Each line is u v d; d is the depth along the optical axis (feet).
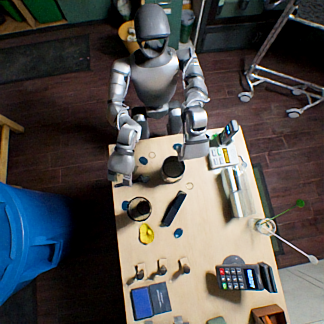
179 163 2.562
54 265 3.228
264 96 6.351
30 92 6.505
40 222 3.198
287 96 6.348
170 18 5.205
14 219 2.700
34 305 4.760
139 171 2.666
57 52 6.939
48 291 4.863
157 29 1.757
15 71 6.746
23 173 5.737
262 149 5.855
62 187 5.610
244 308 2.198
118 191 2.595
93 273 4.983
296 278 4.078
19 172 5.744
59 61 6.824
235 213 2.338
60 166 5.782
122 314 4.714
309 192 5.483
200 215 2.500
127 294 2.257
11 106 6.369
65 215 4.287
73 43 7.041
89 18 6.830
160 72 2.397
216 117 6.155
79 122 6.165
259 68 5.630
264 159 5.770
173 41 6.033
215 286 2.270
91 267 5.024
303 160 5.745
